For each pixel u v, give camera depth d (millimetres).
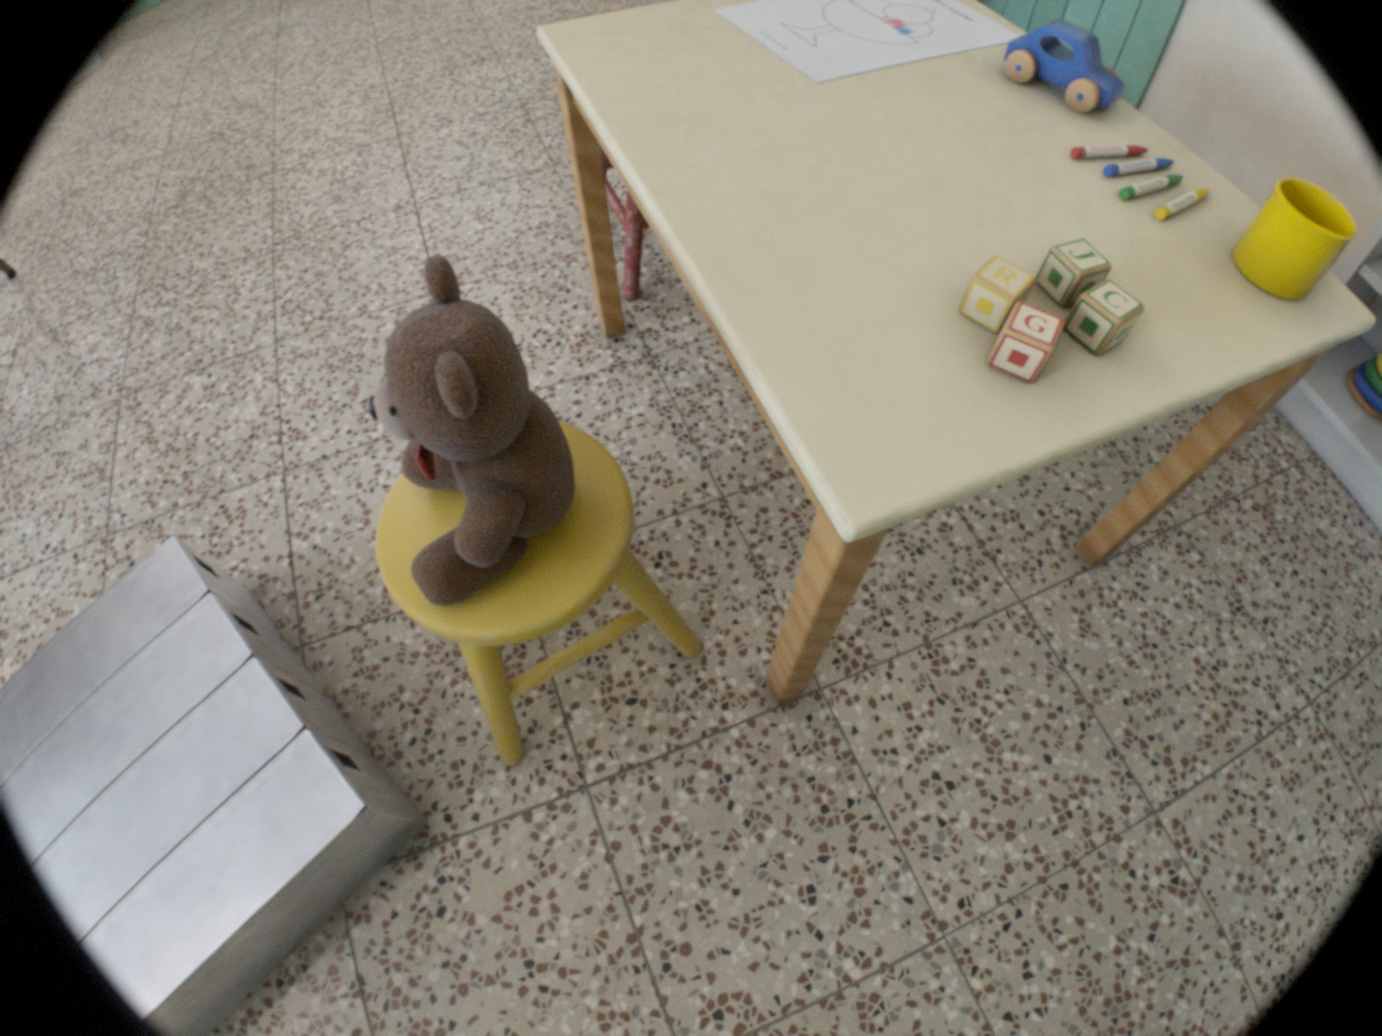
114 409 1039
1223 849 691
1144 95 1261
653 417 1015
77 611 847
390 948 654
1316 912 639
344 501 940
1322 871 664
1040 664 814
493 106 1501
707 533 911
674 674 811
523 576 577
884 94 616
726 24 698
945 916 671
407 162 1385
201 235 1280
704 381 1052
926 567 884
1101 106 597
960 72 645
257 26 1870
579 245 1225
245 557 893
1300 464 970
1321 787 718
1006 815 723
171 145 1492
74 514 930
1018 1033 609
